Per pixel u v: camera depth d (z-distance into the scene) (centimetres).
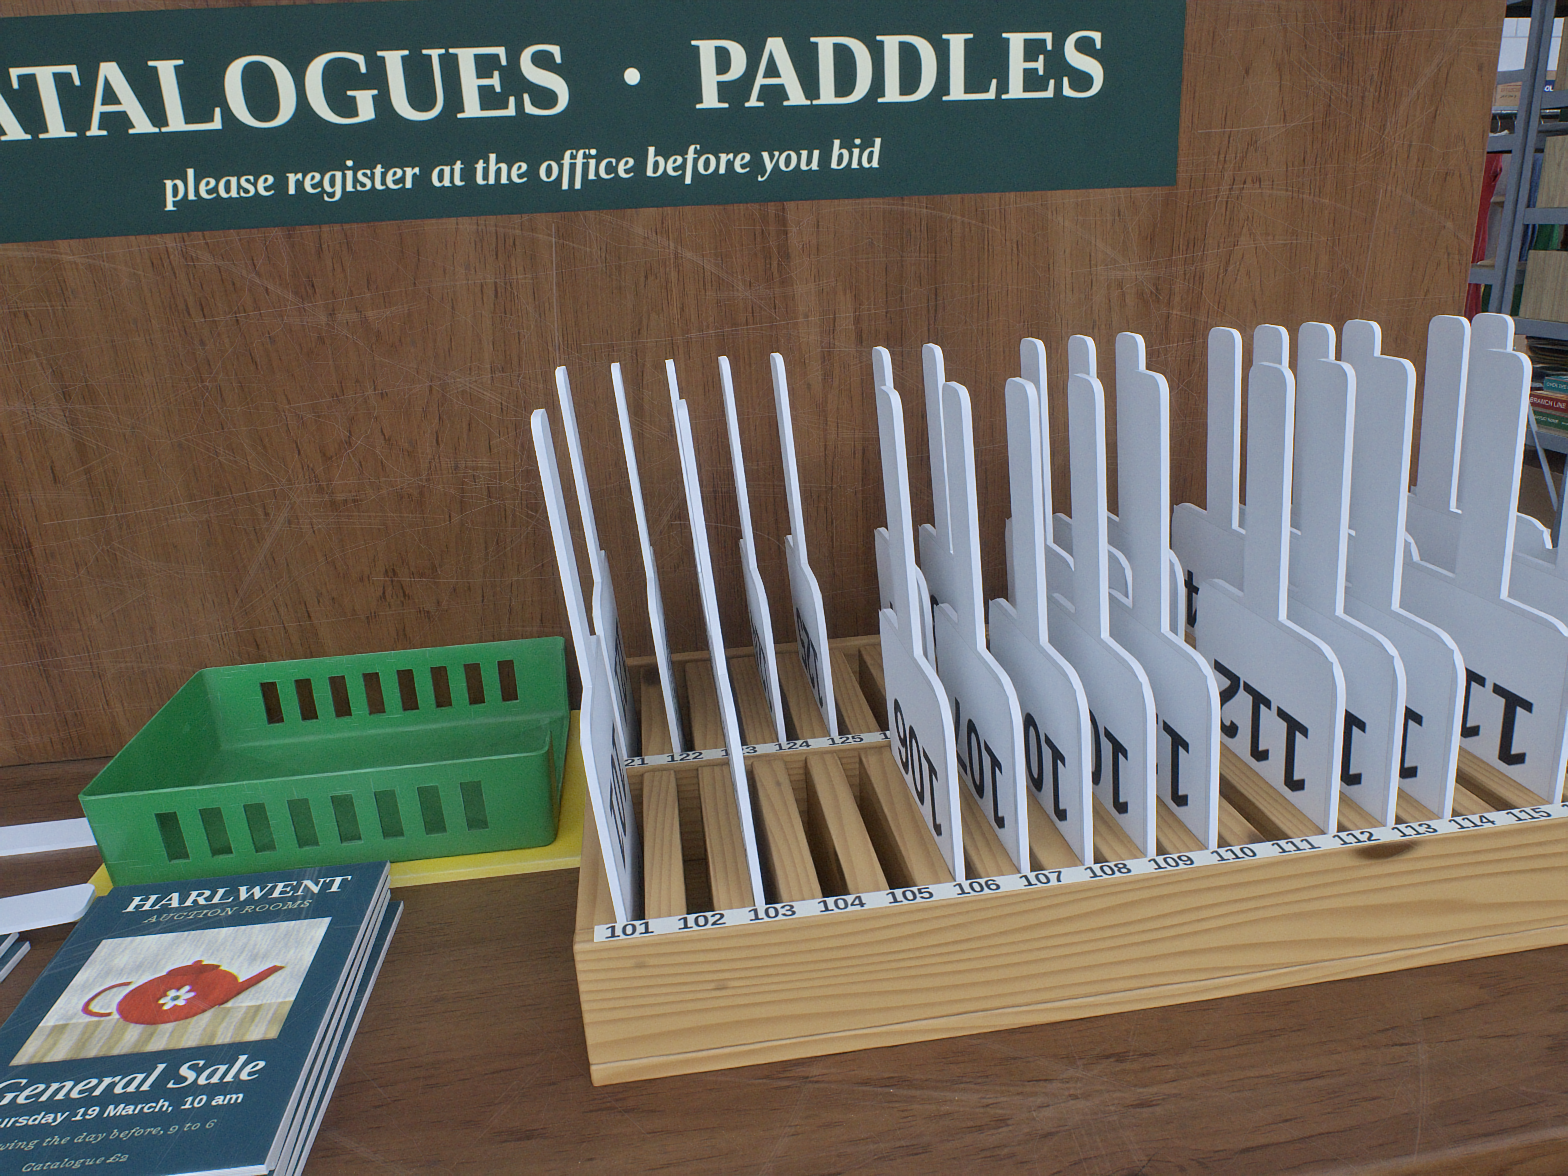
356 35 67.1
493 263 72.6
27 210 67.5
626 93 70.4
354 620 79.2
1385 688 49.2
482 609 80.3
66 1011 48.6
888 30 71.4
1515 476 51.3
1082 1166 42.0
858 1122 44.6
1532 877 50.9
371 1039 50.5
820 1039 47.9
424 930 58.4
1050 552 65.0
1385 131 78.2
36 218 67.8
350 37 67.1
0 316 69.3
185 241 69.5
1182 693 49.9
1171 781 52.6
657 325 75.5
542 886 61.9
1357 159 78.6
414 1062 49.0
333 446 75.0
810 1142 43.8
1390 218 80.4
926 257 76.6
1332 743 48.9
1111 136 75.6
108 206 68.1
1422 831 49.5
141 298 70.2
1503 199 380.3
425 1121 45.6
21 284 68.9
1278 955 50.2
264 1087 43.7
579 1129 44.9
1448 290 82.9
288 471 75.1
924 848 50.9
